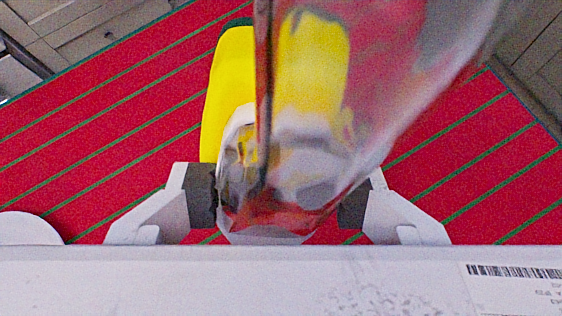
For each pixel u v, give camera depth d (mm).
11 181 556
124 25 893
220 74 123
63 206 539
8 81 778
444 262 92
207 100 131
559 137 1379
